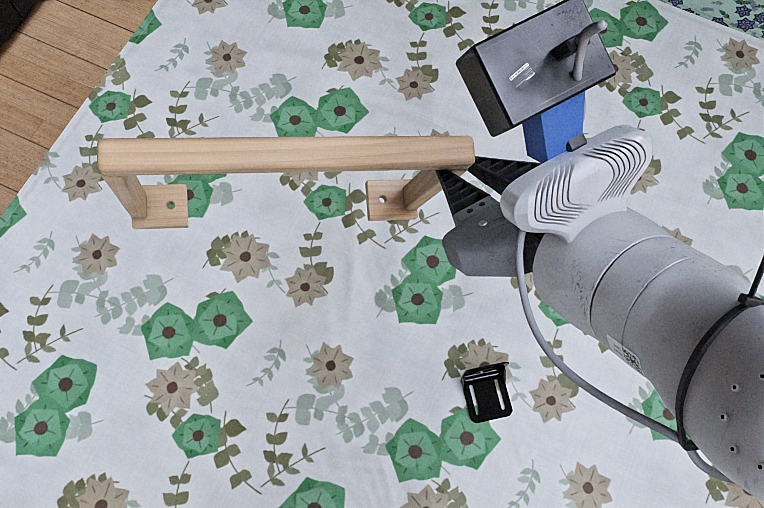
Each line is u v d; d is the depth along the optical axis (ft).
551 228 1.257
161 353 2.696
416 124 3.068
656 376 1.087
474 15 3.274
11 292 2.763
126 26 6.074
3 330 2.711
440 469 2.576
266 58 3.164
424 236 2.889
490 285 2.823
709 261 1.142
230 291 2.787
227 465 2.562
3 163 5.599
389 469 2.571
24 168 5.589
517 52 1.163
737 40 3.264
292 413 2.631
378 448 2.596
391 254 2.858
